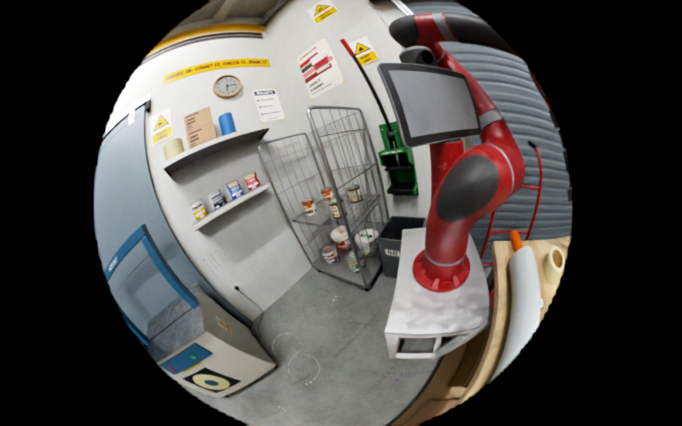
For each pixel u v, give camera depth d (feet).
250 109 3.649
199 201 2.484
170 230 2.040
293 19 2.206
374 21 1.541
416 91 0.594
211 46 1.633
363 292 3.960
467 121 0.652
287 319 3.585
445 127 0.673
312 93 3.962
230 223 3.500
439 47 0.517
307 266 5.553
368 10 1.275
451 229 0.768
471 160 0.561
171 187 2.175
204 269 2.780
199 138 2.213
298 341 2.801
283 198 4.809
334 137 4.417
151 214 1.610
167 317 0.986
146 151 1.370
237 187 3.179
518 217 1.617
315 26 2.271
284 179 4.817
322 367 1.972
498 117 0.492
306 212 4.233
